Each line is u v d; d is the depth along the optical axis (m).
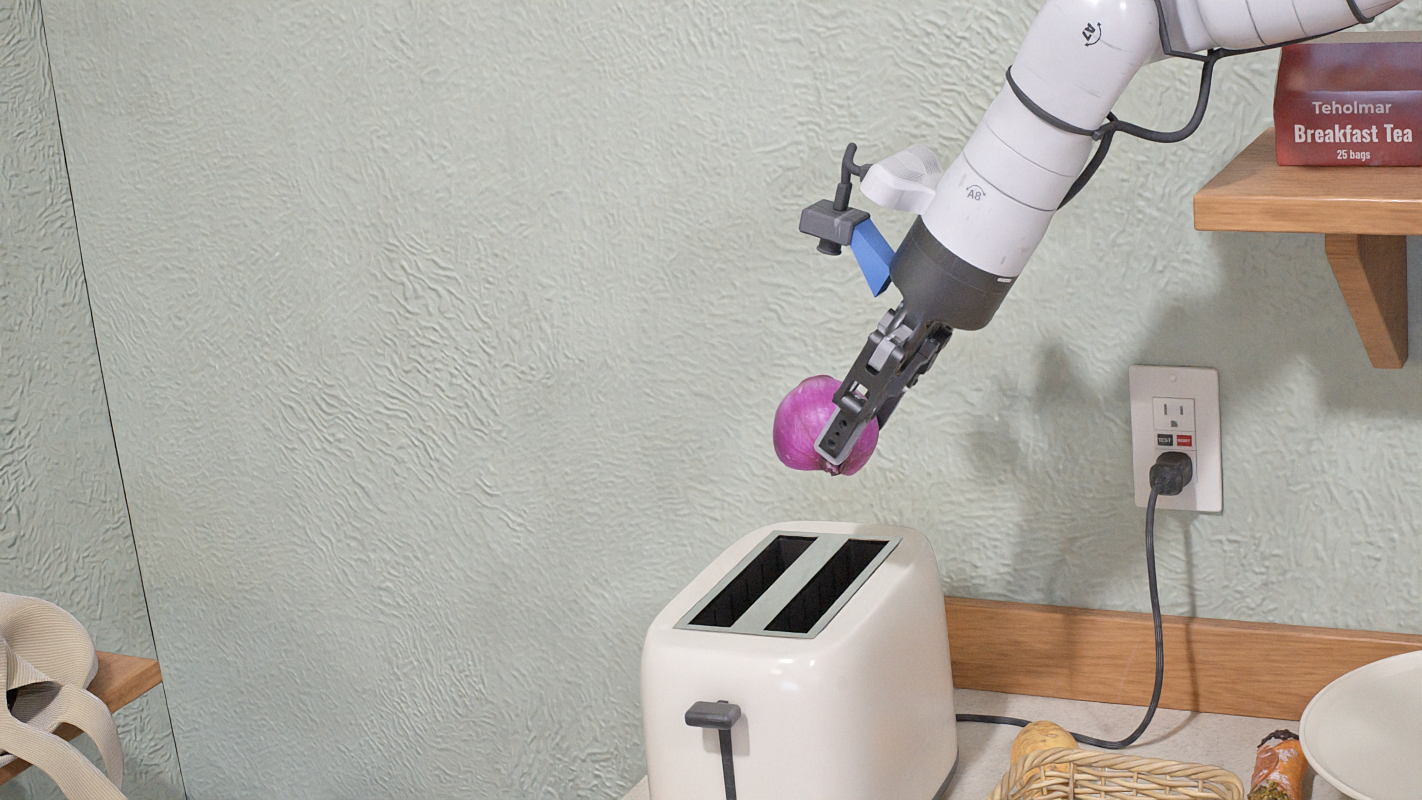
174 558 2.190
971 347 1.721
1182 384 1.643
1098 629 1.721
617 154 1.813
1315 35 1.316
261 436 2.085
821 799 1.445
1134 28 1.270
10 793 2.055
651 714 1.480
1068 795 1.517
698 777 1.470
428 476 2.006
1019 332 1.699
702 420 1.854
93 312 2.138
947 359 1.734
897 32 1.668
